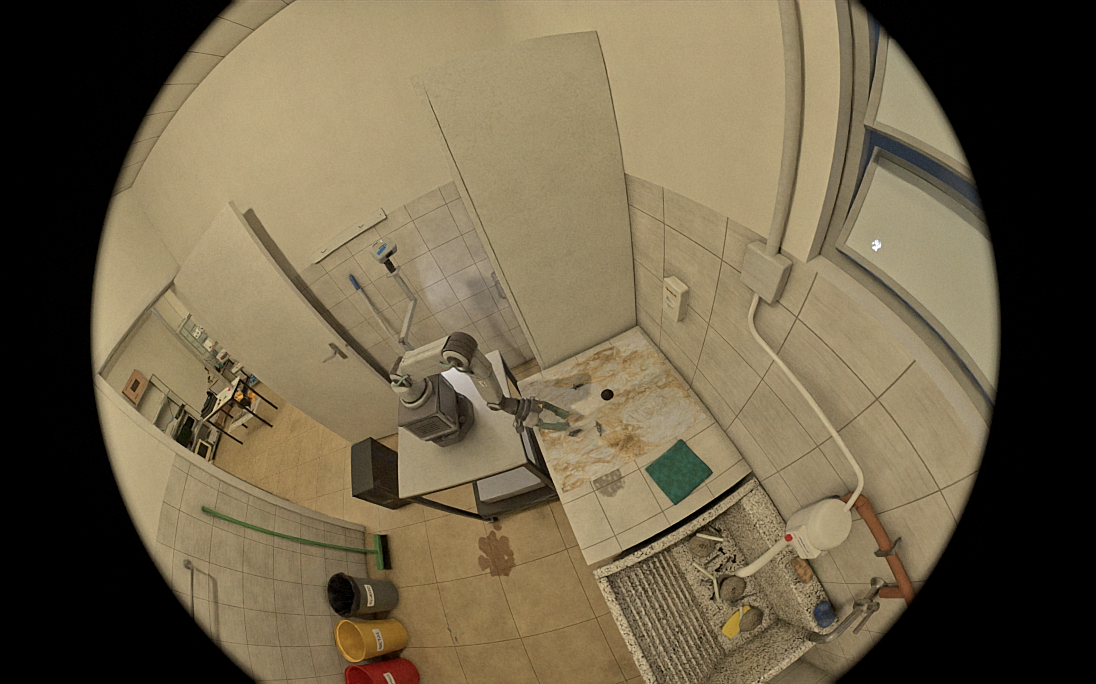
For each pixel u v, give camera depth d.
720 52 0.223
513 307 0.862
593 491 0.727
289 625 0.483
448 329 1.806
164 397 1.740
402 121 0.938
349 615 0.763
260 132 0.630
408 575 1.259
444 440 0.916
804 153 0.214
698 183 0.450
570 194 0.677
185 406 2.176
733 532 0.654
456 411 0.969
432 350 0.596
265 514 0.832
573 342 1.063
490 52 0.387
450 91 0.422
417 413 0.814
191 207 0.585
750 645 0.346
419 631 0.968
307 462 2.070
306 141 0.789
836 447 0.304
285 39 0.399
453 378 1.169
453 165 0.537
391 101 0.855
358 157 0.960
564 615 0.991
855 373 0.251
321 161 0.886
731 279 0.489
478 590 1.163
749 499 0.562
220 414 3.047
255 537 0.680
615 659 0.744
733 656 0.341
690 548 0.679
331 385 1.541
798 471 0.419
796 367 0.384
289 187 0.878
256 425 2.731
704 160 0.401
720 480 0.632
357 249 1.244
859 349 0.237
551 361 1.093
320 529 1.157
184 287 0.695
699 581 0.608
